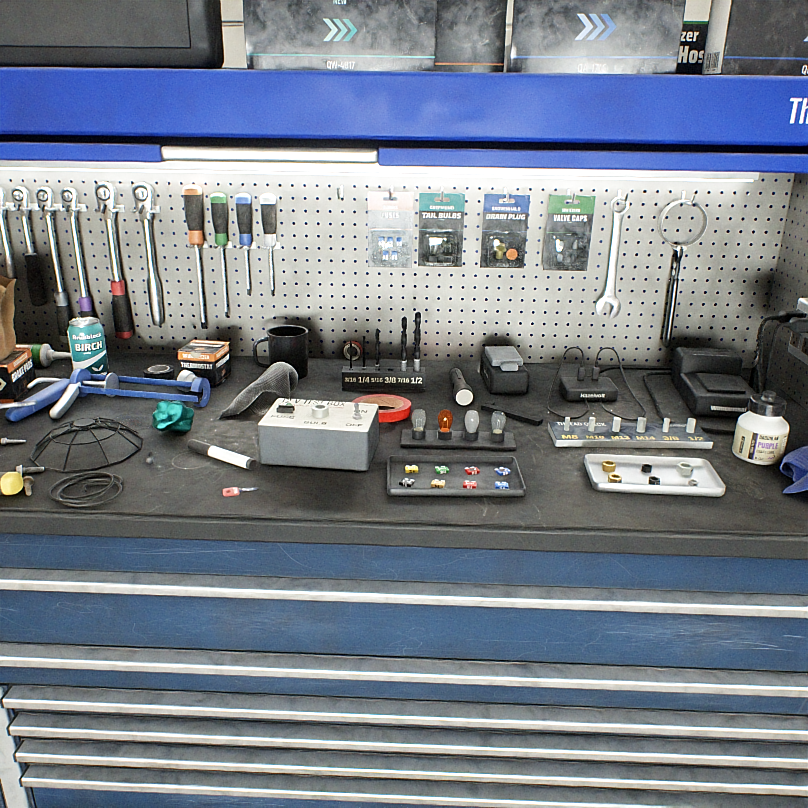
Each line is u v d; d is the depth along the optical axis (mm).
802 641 1092
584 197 1458
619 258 1550
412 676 1107
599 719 1135
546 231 1489
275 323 1632
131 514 1029
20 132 888
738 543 999
